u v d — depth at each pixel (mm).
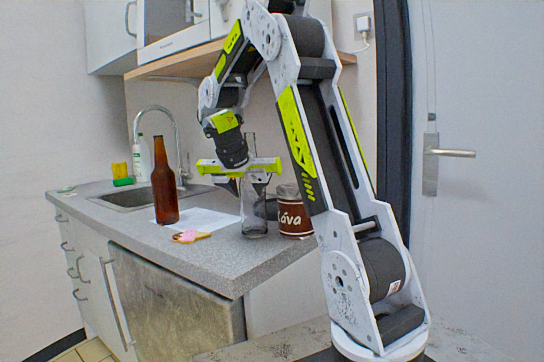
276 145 1115
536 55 649
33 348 1454
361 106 894
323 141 351
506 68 685
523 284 735
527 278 727
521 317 751
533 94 661
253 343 394
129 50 1074
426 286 914
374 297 266
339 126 349
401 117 825
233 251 656
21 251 1366
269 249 657
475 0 698
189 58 709
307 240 717
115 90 1705
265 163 623
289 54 313
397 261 281
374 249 283
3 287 1347
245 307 590
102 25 1210
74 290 1442
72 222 1265
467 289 833
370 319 249
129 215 964
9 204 1322
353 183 341
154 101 1564
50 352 1499
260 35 352
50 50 1397
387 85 832
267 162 623
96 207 1080
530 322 744
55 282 1482
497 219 759
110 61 1187
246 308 589
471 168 787
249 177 644
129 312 893
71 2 1453
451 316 872
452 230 843
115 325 1161
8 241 1333
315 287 761
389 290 275
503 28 674
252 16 363
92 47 1303
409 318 265
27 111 1346
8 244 1334
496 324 789
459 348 341
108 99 1678
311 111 358
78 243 1261
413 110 858
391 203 881
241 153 610
